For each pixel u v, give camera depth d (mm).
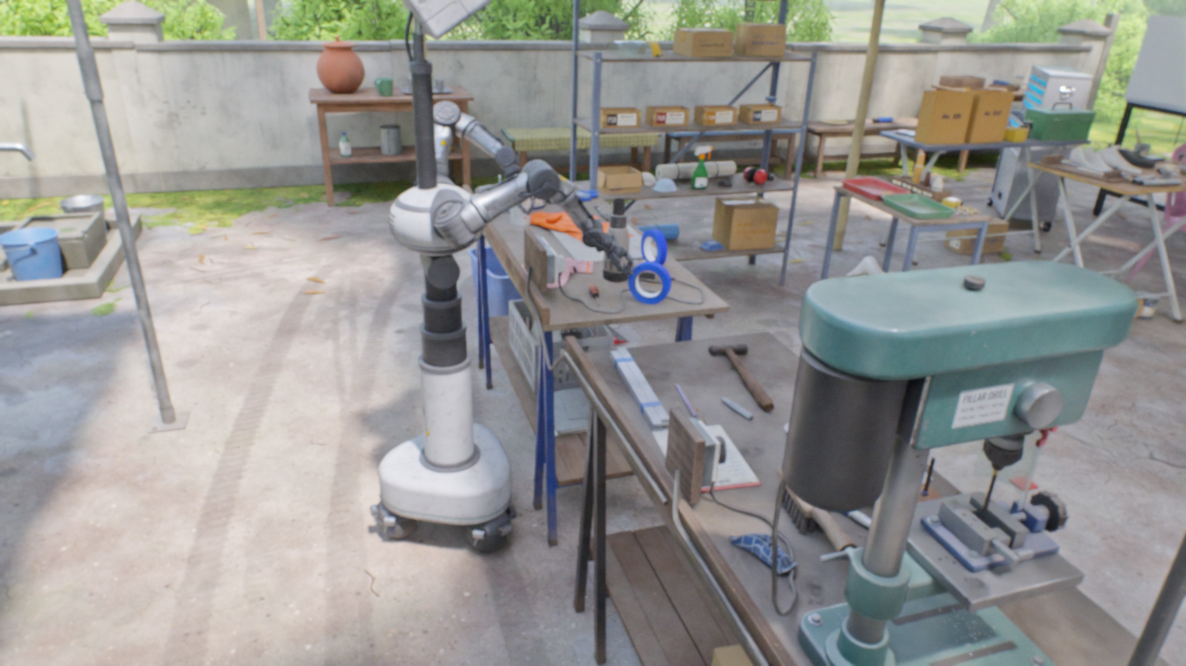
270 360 3552
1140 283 4828
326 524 2544
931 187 3606
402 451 2474
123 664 2022
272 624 2159
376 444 2970
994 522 1016
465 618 2201
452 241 1954
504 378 3469
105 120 2567
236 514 2575
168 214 5436
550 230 2847
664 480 1381
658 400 1693
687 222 5675
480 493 2314
